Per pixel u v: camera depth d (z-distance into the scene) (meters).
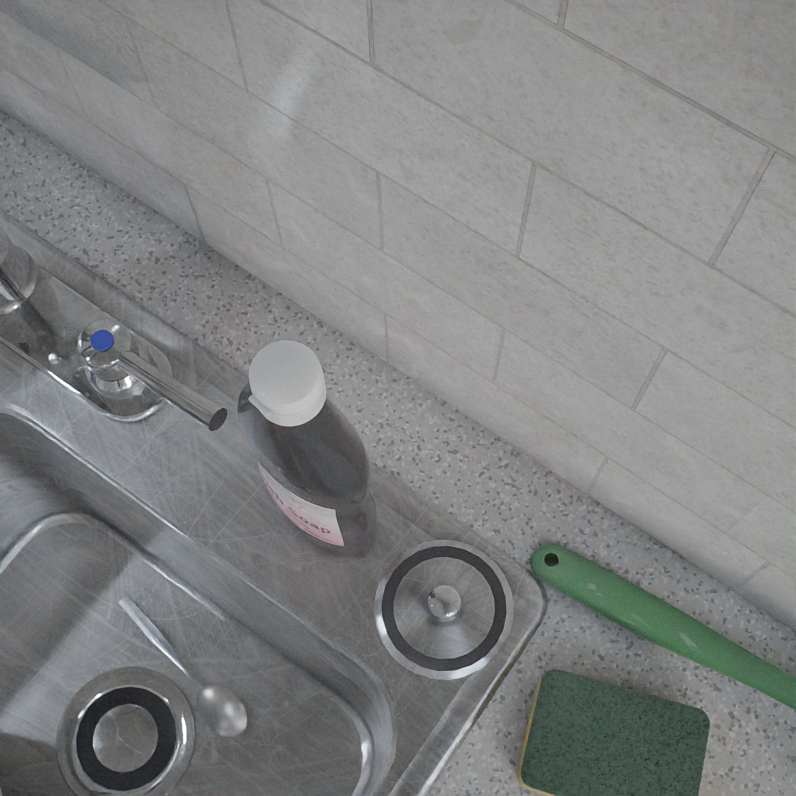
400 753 0.632
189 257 0.748
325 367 0.719
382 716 0.703
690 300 0.432
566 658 0.653
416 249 0.550
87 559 0.867
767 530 0.565
